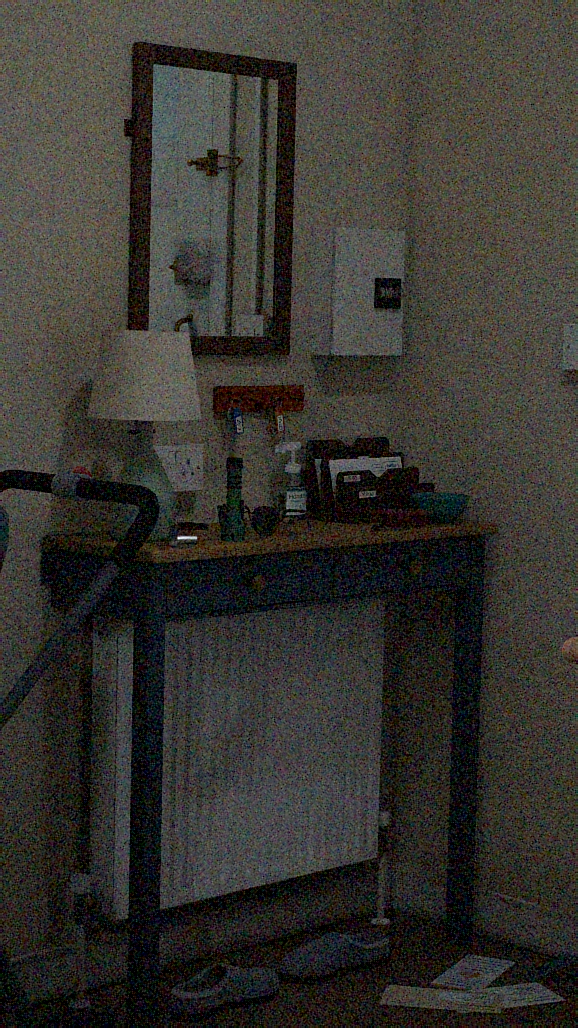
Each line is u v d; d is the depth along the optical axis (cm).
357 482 415.7
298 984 399.0
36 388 373.9
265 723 407.6
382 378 436.9
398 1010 385.6
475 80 424.8
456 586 416.4
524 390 419.8
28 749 379.4
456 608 421.8
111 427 386.8
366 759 428.2
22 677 302.6
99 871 385.8
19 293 369.6
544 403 416.4
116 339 364.8
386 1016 382.2
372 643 427.7
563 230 411.1
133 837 365.1
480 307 426.7
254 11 403.1
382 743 446.3
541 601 419.3
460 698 422.2
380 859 438.8
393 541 398.6
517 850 426.7
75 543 370.8
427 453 438.6
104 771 383.4
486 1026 378.2
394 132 433.3
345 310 417.5
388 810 449.4
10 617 374.1
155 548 361.1
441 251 433.3
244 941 420.0
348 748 424.7
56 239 374.3
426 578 409.4
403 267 428.4
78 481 331.1
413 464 441.5
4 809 376.7
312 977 399.3
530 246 417.0
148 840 363.7
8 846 378.0
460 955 419.4
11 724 376.2
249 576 375.8
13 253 367.9
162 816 390.1
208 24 395.2
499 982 403.2
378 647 427.9
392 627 445.4
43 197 371.5
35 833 382.1
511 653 425.3
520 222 418.5
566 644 159.4
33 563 376.7
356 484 415.5
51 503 378.4
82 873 382.6
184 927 408.1
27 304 371.0
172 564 362.6
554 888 420.4
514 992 396.6
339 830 424.3
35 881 383.1
